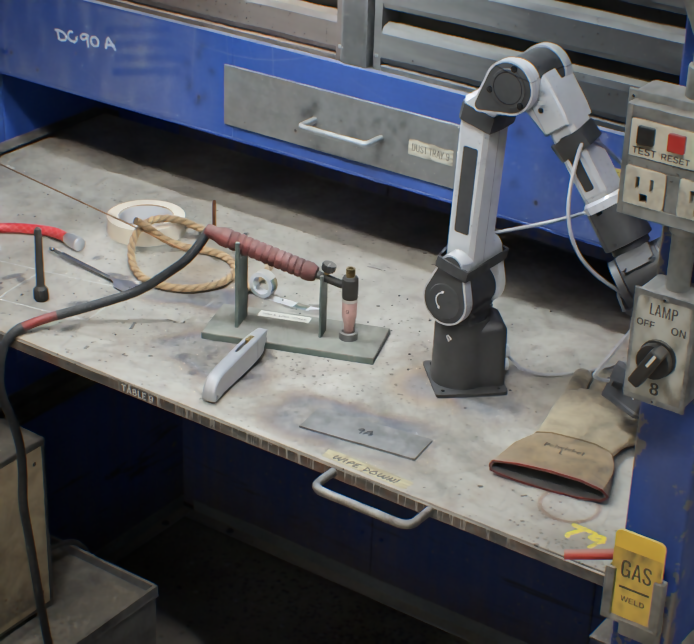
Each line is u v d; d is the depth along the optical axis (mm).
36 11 2556
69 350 2125
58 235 2411
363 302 2278
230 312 2215
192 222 2431
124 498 3302
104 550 3289
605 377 2073
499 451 1940
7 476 2406
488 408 2028
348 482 1899
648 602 1535
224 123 2409
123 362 2102
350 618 3158
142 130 2844
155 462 3356
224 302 2262
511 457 1887
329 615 3163
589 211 1860
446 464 1910
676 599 1557
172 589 3221
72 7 2509
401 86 2211
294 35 2307
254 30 2349
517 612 3048
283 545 3342
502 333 2038
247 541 3368
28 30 2581
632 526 1552
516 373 2111
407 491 1857
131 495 3319
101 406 3159
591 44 2045
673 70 1994
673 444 1494
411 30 2201
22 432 2459
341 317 2235
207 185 2633
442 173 2217
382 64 2243
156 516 3406
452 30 2203
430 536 3107
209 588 3228
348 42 2241
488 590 3070
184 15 2417
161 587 3225
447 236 2487
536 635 3041
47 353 2128
